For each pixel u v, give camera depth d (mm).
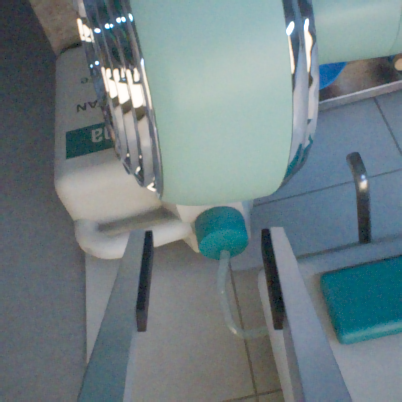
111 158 546
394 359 425
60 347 621
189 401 548
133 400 561
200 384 556
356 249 485
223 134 316
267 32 293
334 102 720
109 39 311
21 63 941
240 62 296
